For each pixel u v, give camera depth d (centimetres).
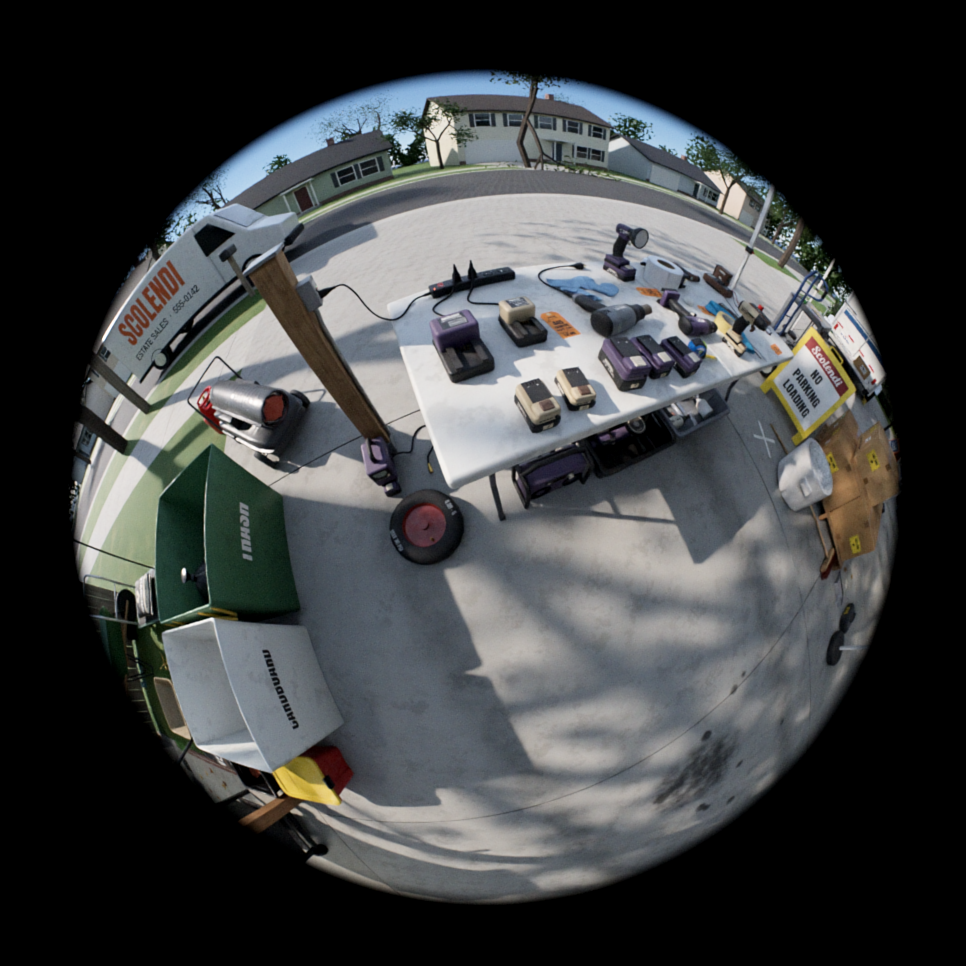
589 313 69.4
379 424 122.8
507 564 119.4
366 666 105.6
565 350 63.8
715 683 84.3
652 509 122.1
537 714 93.9
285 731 55.9
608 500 125.6
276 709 60.1
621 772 73.7
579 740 86.0
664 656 96.5
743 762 51.2
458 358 58.3
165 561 72.1
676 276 67.1
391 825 63.2
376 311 192.8
